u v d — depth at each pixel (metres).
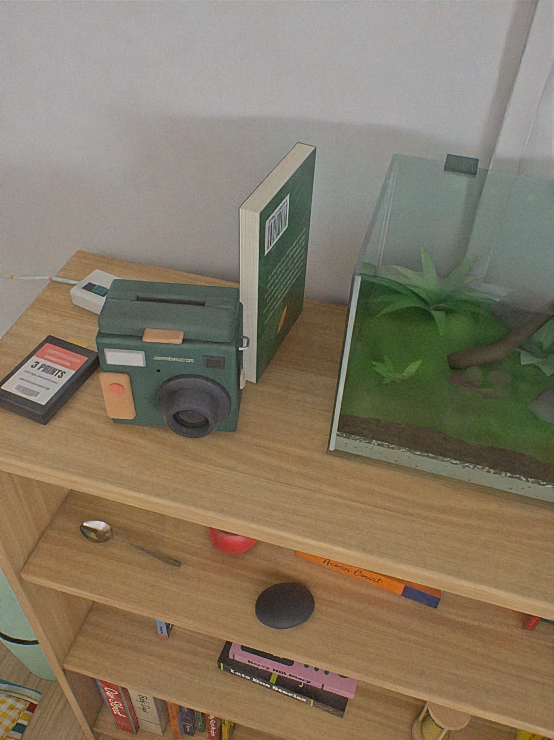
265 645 0.770
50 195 0.811
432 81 0.603
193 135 0.704
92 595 0.805
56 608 0.950
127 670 1.015
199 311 0.560
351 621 0.794
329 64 0.617
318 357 0.711
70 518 0.875
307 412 0.656
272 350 0.697
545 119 0.599
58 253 0.873
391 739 0.964
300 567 0.840
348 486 0.596
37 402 0.630
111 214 0.805
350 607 0.806
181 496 0.581
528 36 0.545
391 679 0.750
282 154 0.691
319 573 0.835
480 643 0.783
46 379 0.651
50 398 0.634
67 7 0.647
